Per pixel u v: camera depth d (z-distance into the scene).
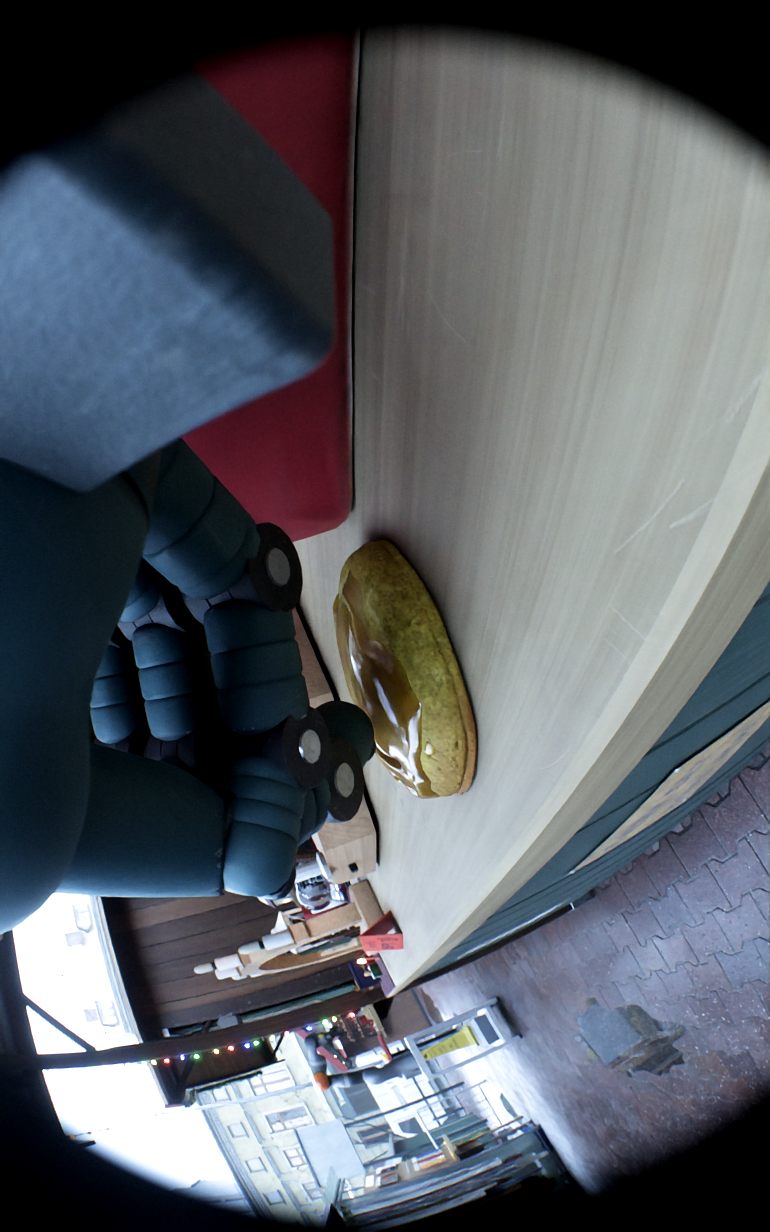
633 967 1.611
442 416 0.112
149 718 0.107
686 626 0.070
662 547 0.066
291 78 0.073
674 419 0.056
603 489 0.073
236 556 0.091
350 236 0.118
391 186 0.093
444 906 0.250
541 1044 2.851
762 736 0.623
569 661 0.095
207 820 0.082
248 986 2.364
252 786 0.091
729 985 1.101
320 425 0.158
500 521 0.104
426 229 0.089
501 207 0.067
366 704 0.165
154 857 0.071
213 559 0.088
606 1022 1.893
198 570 0.088
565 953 2.163
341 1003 1.529
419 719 0.145
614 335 0.060
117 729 0.114
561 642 0.096
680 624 0.070
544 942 2.374
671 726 0.235
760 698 0.337
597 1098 2.137
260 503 0.170
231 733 0.100
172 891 0.077
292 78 0.074
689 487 0.058
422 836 0.246
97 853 0.062
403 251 0.100
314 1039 3.249
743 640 0.193
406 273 0.103
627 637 0.078
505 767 0.135
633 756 0.115
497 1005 3.624
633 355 0.058
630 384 0.061
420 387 0.116
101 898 2.499
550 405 0.078
